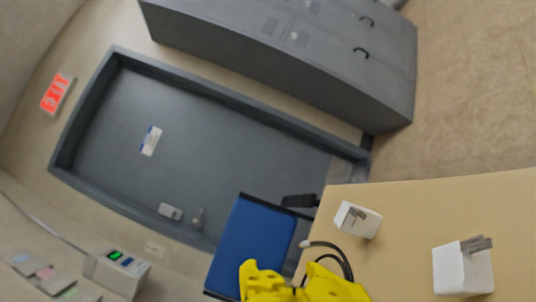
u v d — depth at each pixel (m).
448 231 0.147
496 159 0.610
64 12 1.198
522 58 0.546
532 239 0.076
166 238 1.197
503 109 0.623
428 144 1.028
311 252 0.364
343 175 1.669
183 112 1.515
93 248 0.934
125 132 1.404
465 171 0.746
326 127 1.542
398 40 1.327
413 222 0.191
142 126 1.437
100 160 1.329
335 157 1.683
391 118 1.276
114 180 1.328
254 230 0.890
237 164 1.525
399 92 1.218
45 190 1.064
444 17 1.120
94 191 1.150
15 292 0.351
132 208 1.247
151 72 1.479
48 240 0.730
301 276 0.355
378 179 1.355
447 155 0.877
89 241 0.977
